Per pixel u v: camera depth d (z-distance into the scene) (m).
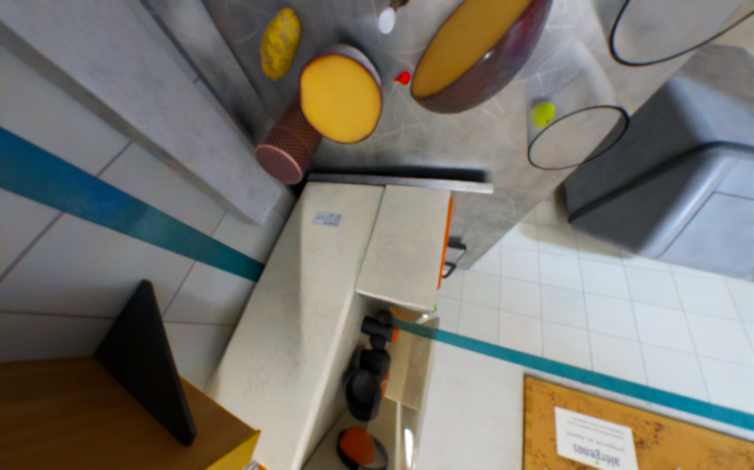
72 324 0.195
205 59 0.254
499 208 0.428
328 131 0.303
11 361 0.159
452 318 0.741
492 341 0.676
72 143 0.175
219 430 0.174
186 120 0.222
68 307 0.190
